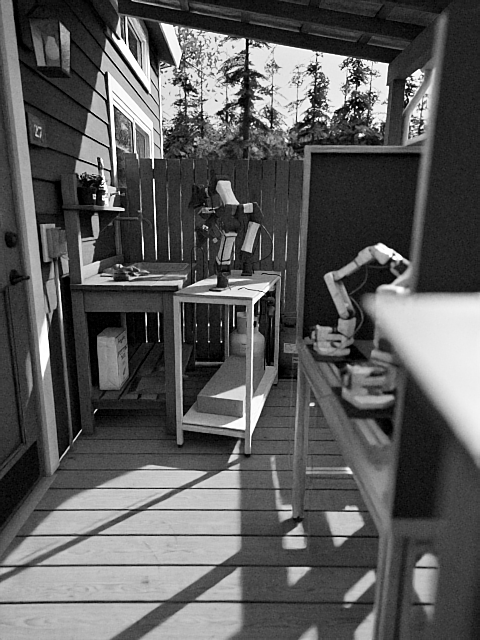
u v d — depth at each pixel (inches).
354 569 59.06
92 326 104.26
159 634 49.80
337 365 52.27
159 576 57.59
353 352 51.50
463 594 8.59
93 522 67.48
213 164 124.25
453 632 8.99
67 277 88.93
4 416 65.51
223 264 85.01
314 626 50.93
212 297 79.82
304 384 62.85
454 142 20.87
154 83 180.45
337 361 48.76
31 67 72.65
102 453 86.99
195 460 84.54
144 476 79.27
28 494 73.05
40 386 75.17
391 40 119.04
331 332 50.81
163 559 60.39
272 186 125.74
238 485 76.85
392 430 36.47
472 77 20.23
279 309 116.50
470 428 5.88
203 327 135.61
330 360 48.72
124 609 52.86
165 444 90.36
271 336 136.45
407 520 26.02
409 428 24.39
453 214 21.66
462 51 19.97
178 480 78.15
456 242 21.99
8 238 64.87
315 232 59.44
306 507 71.31
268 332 136.08
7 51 63.27
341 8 106.58
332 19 106.13
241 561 60.14
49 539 64.02
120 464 83.03
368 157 57.27
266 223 128.19
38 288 73.00
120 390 96.45
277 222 128.14
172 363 90.20
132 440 91.87
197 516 68.91
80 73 95.26
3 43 62.82
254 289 86.32
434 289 22.54
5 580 57.02
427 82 123.44
